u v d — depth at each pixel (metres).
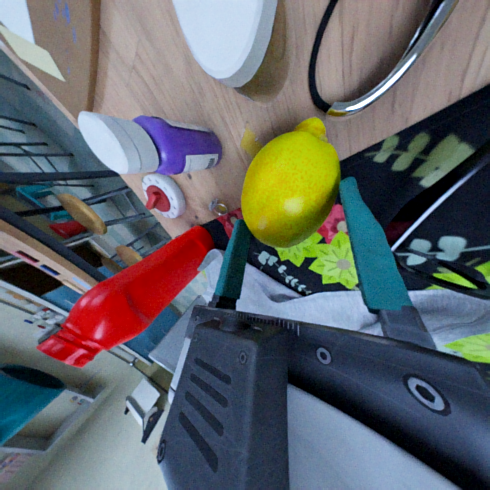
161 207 0.208
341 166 0.121
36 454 2.012
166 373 2.316
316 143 0.081
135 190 0.246
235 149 0.146
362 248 0.061
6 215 0.865
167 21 0.119
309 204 0.086
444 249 0.128
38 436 2.159
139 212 1.573
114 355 2.666
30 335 2.154
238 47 0.060
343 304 0.206
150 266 0.157
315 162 0.079
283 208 0.089
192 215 0.226
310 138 0.081
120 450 1.822
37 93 1.175
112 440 1.954
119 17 0.131
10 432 0.101
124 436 1.912
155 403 2.022
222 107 0.131
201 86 0.129
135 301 0.140
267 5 0.057
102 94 0.172
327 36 0.094
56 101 0.204
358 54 0.093
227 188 0.175
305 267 0.196
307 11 0.093
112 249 2.508
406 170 0.109
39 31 0.158
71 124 1.218
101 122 0.074
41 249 0.899
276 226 0.098
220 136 0.145
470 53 0.085
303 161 0.079
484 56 0.084
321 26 0.091
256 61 0.067
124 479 1.616
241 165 0.153
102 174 1.176
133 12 0.125
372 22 0.088
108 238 2.331
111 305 0.125
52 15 0.146
